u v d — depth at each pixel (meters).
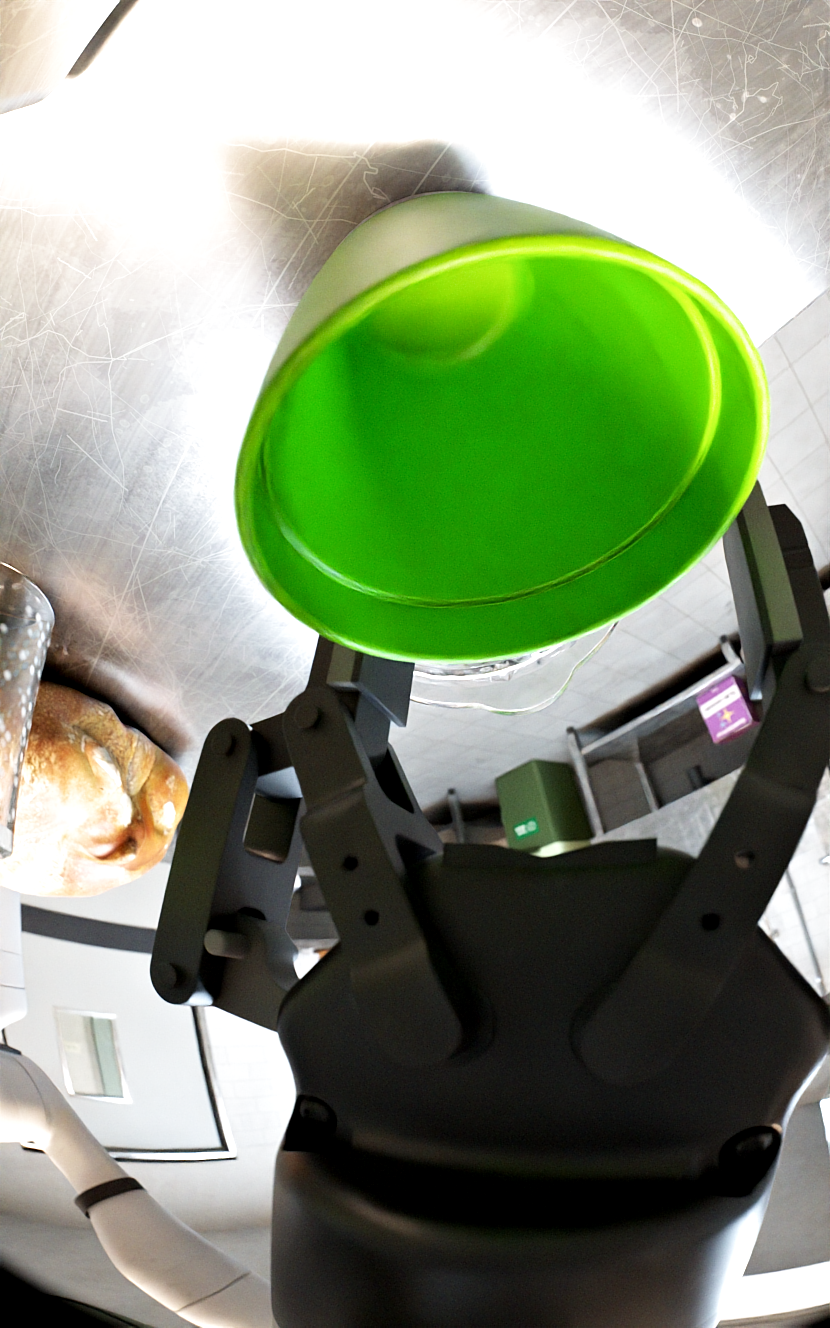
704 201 0.131
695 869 0.060
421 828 0.098
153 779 0.282
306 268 0.130
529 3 0.085
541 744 2.872
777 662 0.083
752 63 0.096
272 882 0.096
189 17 0.072
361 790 0.083
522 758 2.978
